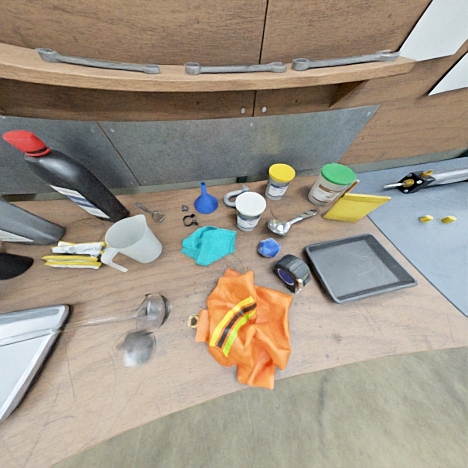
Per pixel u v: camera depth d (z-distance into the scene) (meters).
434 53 0.384
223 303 0.350
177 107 0.359
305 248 0.414
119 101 0.336
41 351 0.288
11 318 0.324
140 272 0.393
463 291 0.415
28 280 0.380
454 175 0.590
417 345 0.332
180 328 0.330
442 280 0.428
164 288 0.373
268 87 0.293
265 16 0.287
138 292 0.367
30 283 0.376
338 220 0.505
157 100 0.343
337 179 0.445
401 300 0.376
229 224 0.485
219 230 0.431
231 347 0.264
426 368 1.021
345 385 0.951
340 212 0.467
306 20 0.298
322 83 0.306
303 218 0.491
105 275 0.387
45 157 0.312
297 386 0.936
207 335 0.311
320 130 0.472
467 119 0.564
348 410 0.902
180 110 0.365
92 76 0.248
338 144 0.529
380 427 0.884
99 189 0.385
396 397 0.944
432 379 0.998
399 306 0.369
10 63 0.237
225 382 0.287
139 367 0.296
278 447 0.826
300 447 0.830
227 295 0.342
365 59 0.319
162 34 0.278
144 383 0.285
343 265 0.416
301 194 0.569
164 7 0.261
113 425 0.263
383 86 0.414
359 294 0.357
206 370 0.295
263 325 0.297
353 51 0.346
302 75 0.291
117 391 0.281
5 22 0.263
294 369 0.300
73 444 0.256
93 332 0.325
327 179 0.449
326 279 0.394
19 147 0.291
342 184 0.439
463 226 0.526
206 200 0.486
